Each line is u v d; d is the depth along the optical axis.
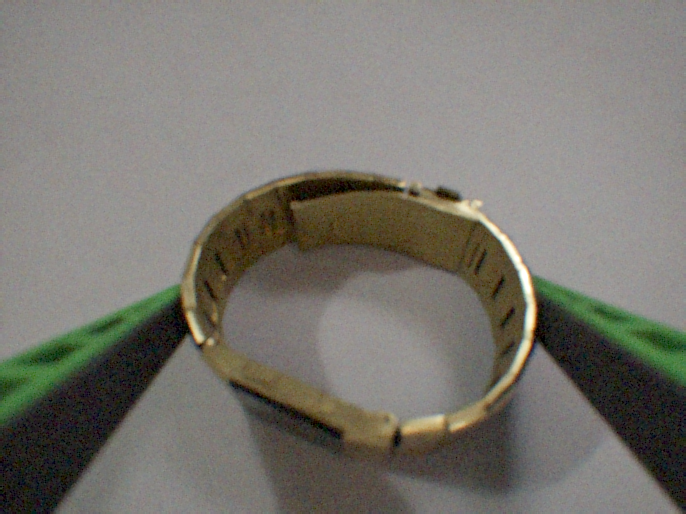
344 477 0.092
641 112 0.144
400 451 0.083
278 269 0.117
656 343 0.065
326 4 0.176
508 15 0.171
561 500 0.089
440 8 0.174
